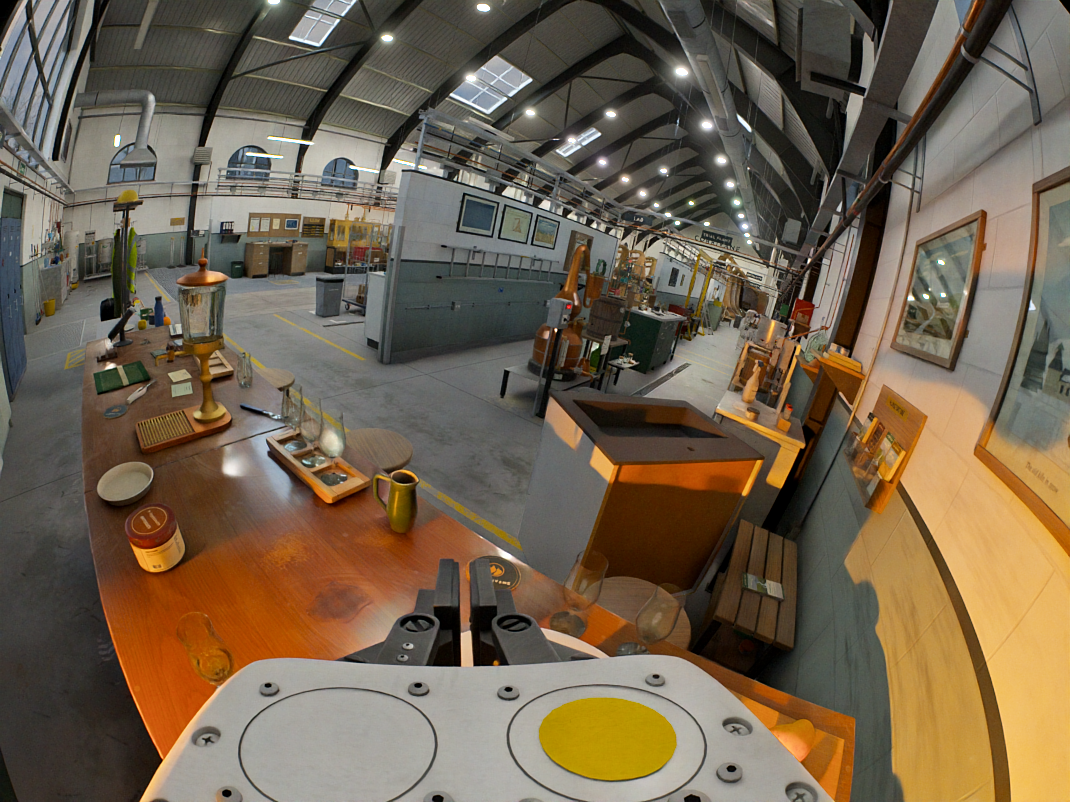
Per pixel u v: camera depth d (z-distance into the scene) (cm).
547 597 65.8
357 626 51.5
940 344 85.5
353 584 58.5
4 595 53.2
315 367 383.6
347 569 61.0
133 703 69.0
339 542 66.1
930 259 99.8
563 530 160.3
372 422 305.9
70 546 104.5
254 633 43.9
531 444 328.2
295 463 79.3
